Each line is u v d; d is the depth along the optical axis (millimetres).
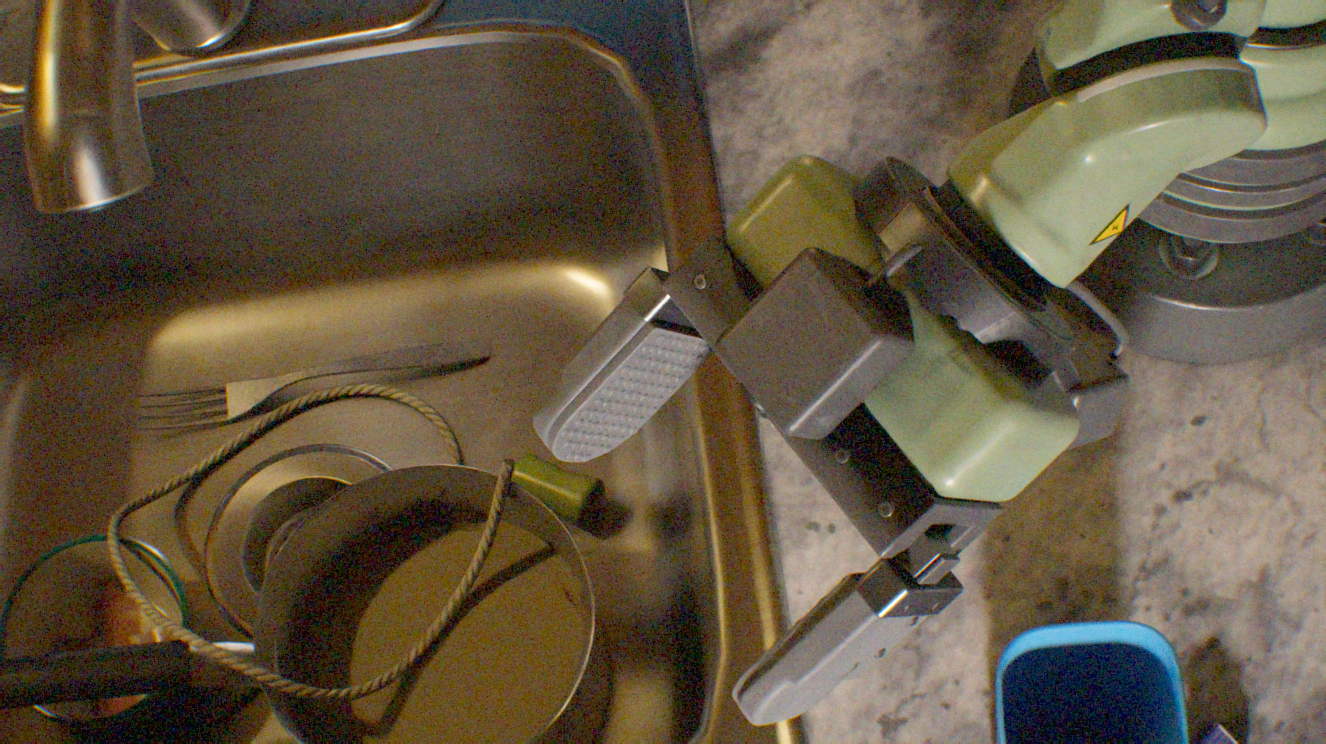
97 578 903
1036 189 430
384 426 960
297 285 996
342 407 968
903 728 679
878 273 429
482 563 853
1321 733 659
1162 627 689
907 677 690
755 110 832
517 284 989
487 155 942
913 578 441
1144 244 723
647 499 914
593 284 980
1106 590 699
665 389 512
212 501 946
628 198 921
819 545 721
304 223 973
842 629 444
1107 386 526
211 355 989
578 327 974
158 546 935
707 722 686
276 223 971
